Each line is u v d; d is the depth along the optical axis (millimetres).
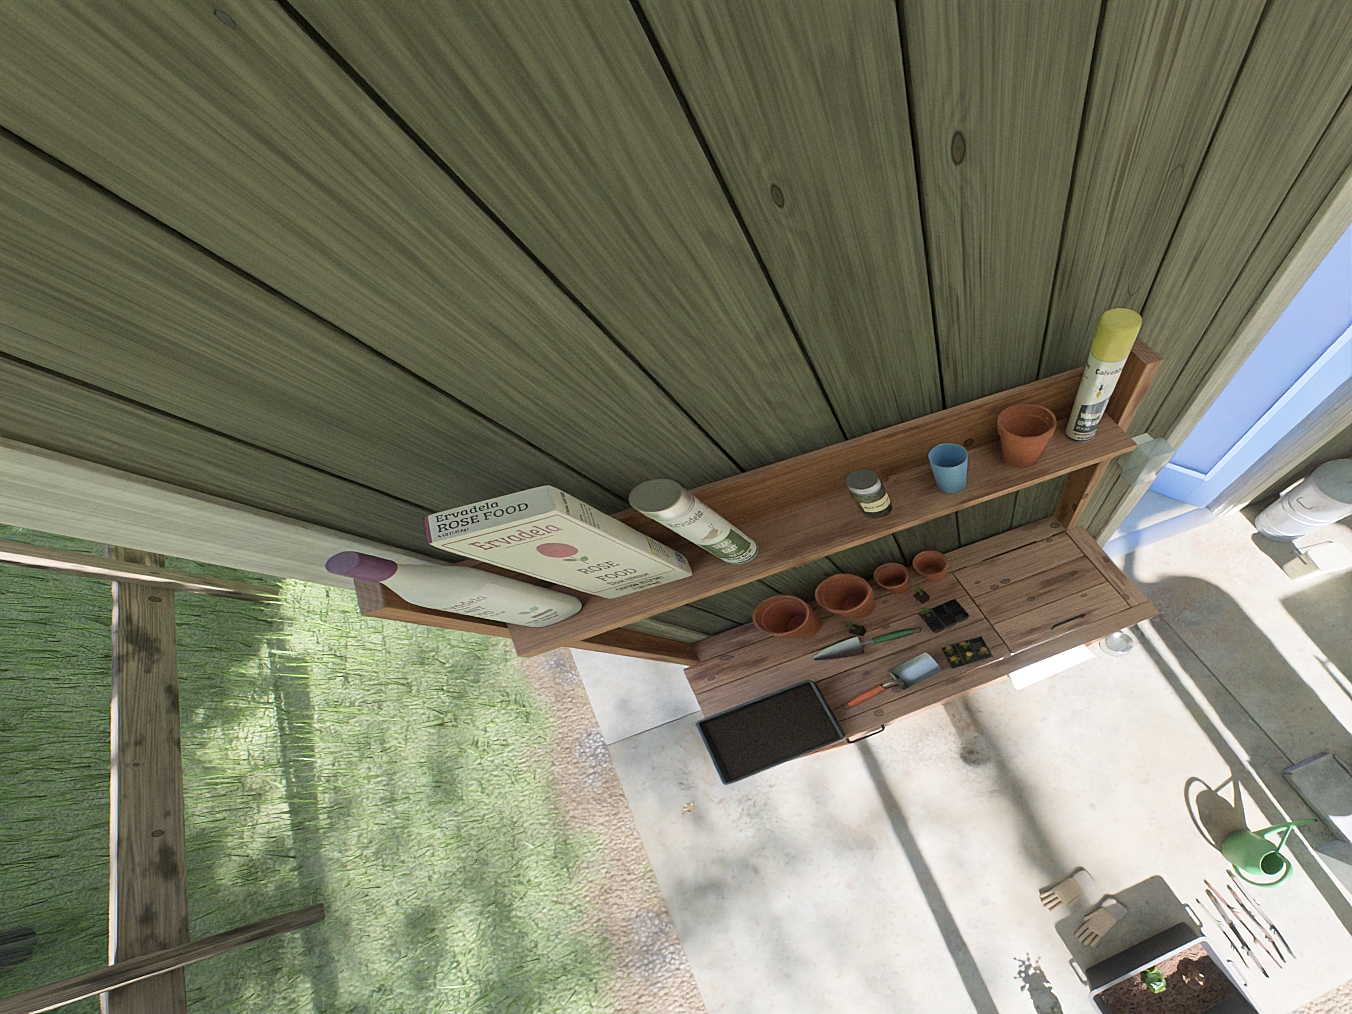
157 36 219
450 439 455
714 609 1062
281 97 246
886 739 1913
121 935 1402
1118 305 632
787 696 1068
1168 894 1703
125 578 1830
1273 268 682
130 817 1538
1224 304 719
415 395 406
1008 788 1840
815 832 1790
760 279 424
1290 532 2117
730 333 462
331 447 420
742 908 1702
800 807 1823
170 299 299
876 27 304
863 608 1066
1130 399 738
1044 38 341
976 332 581
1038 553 1242
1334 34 414
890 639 1131
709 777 1867
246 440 390
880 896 1711
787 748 1023
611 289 387
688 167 334
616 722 1950
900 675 1121
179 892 1535
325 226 295
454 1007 1616
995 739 1909
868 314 500
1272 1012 1575
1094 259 545
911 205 414
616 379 462
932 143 376
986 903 1698
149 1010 1371
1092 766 1867
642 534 620
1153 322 694
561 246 348
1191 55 387
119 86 227
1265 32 392
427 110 268
